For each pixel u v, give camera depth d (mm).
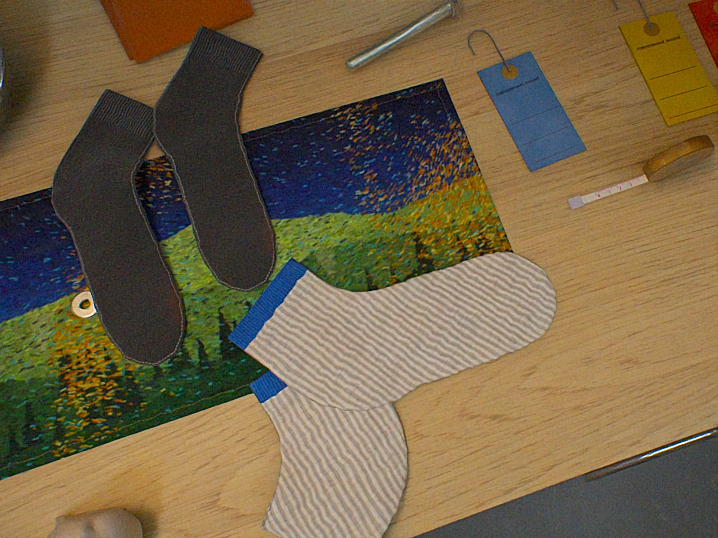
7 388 461
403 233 500
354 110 531
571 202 509
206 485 445
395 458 445
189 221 500
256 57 539
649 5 567
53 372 464
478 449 455
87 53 543
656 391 469
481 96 538
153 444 452
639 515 1232
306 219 502
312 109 532
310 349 464
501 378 470
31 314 476
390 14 560
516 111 534
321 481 435
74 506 440
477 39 555
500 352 471
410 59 548
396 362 467
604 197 514
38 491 442
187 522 438
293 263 487
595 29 559
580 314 485
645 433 461
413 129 527
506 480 449
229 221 494
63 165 506
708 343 481
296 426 450
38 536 434
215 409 460
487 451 455
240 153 510
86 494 442
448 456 453
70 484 444
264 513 440
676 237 505
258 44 549
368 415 453
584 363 474
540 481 450
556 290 490
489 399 465
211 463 449
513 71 545
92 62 540
